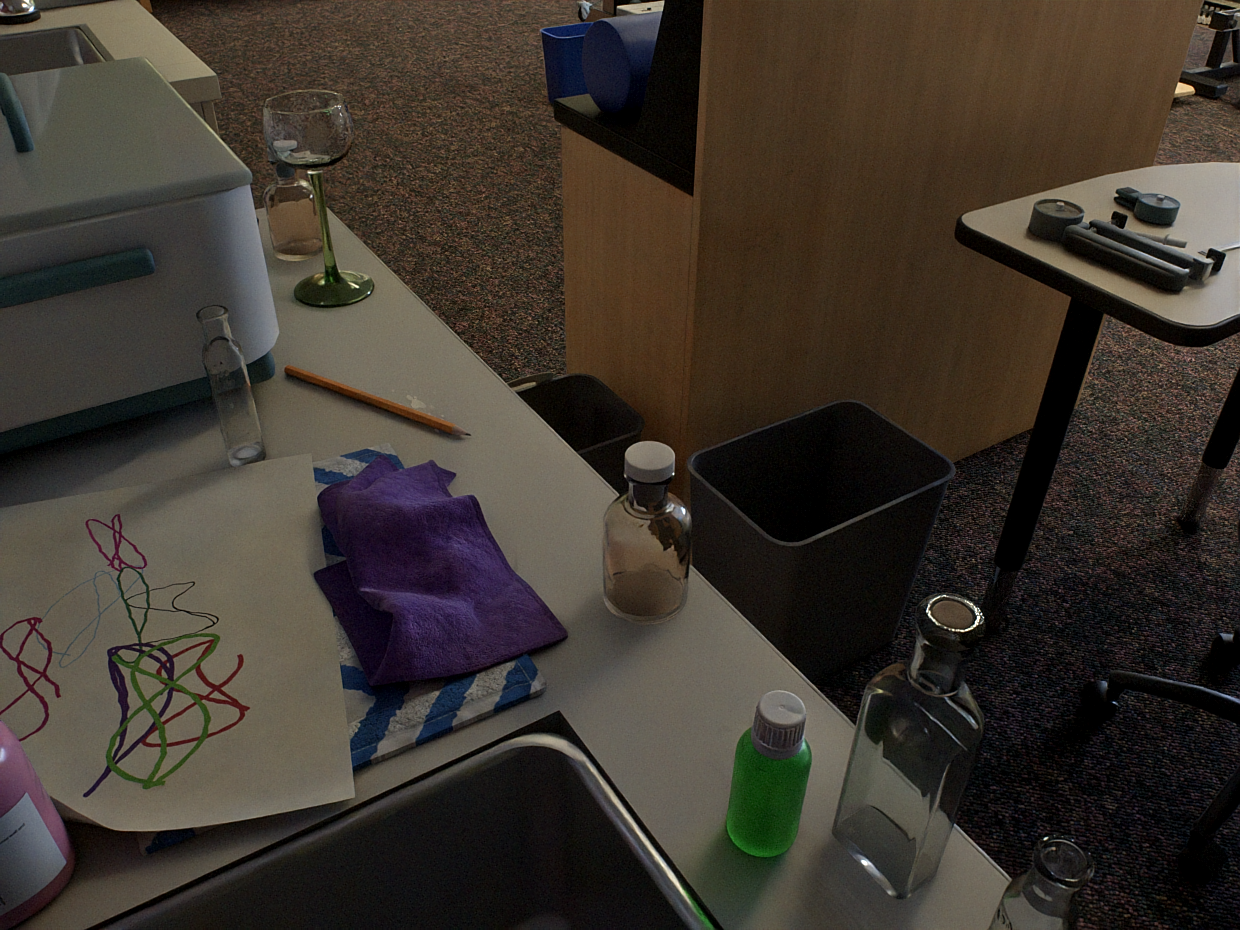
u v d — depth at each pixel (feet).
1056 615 6.185
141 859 1.479
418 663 1.724
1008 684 5.727
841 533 4.938
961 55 5.346
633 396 6.089
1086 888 4.695
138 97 2.605
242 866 1.475
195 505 2.131
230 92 14.772
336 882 1.576
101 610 1.875
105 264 2.065
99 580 1.939
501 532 2.107
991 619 5.966
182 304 2.235
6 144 2.306
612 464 5.668
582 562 2.036
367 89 14.933
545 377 5.970
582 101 5.764
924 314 6.339
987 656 5.901
